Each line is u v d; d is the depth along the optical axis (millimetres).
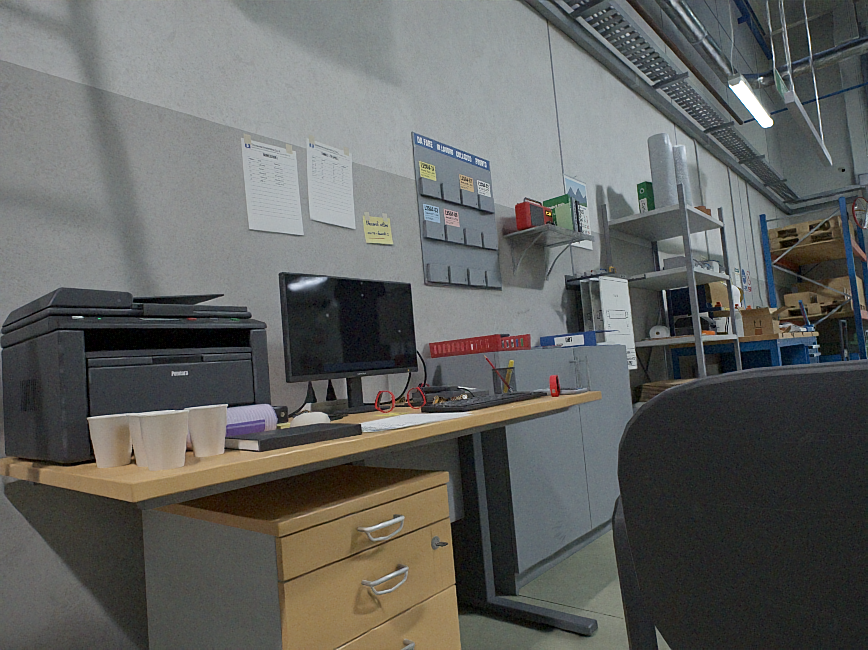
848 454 423
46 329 1019
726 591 507
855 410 417
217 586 1090
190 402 1136
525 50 3337
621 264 4076
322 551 1011
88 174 1473
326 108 2116
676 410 511
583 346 2723
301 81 2040
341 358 1755
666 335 4160
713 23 7156
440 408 1451
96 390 1011
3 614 1246
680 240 5174
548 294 3228
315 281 1712
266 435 1007
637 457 550
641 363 4133
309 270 1976
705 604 526
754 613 494
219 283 1716
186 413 855
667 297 4590
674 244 5032
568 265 3453
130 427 887
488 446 2165
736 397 472
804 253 8326
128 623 1430
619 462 570
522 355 2258
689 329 4078
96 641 1373
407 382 2063
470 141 2805
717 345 4369
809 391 435
